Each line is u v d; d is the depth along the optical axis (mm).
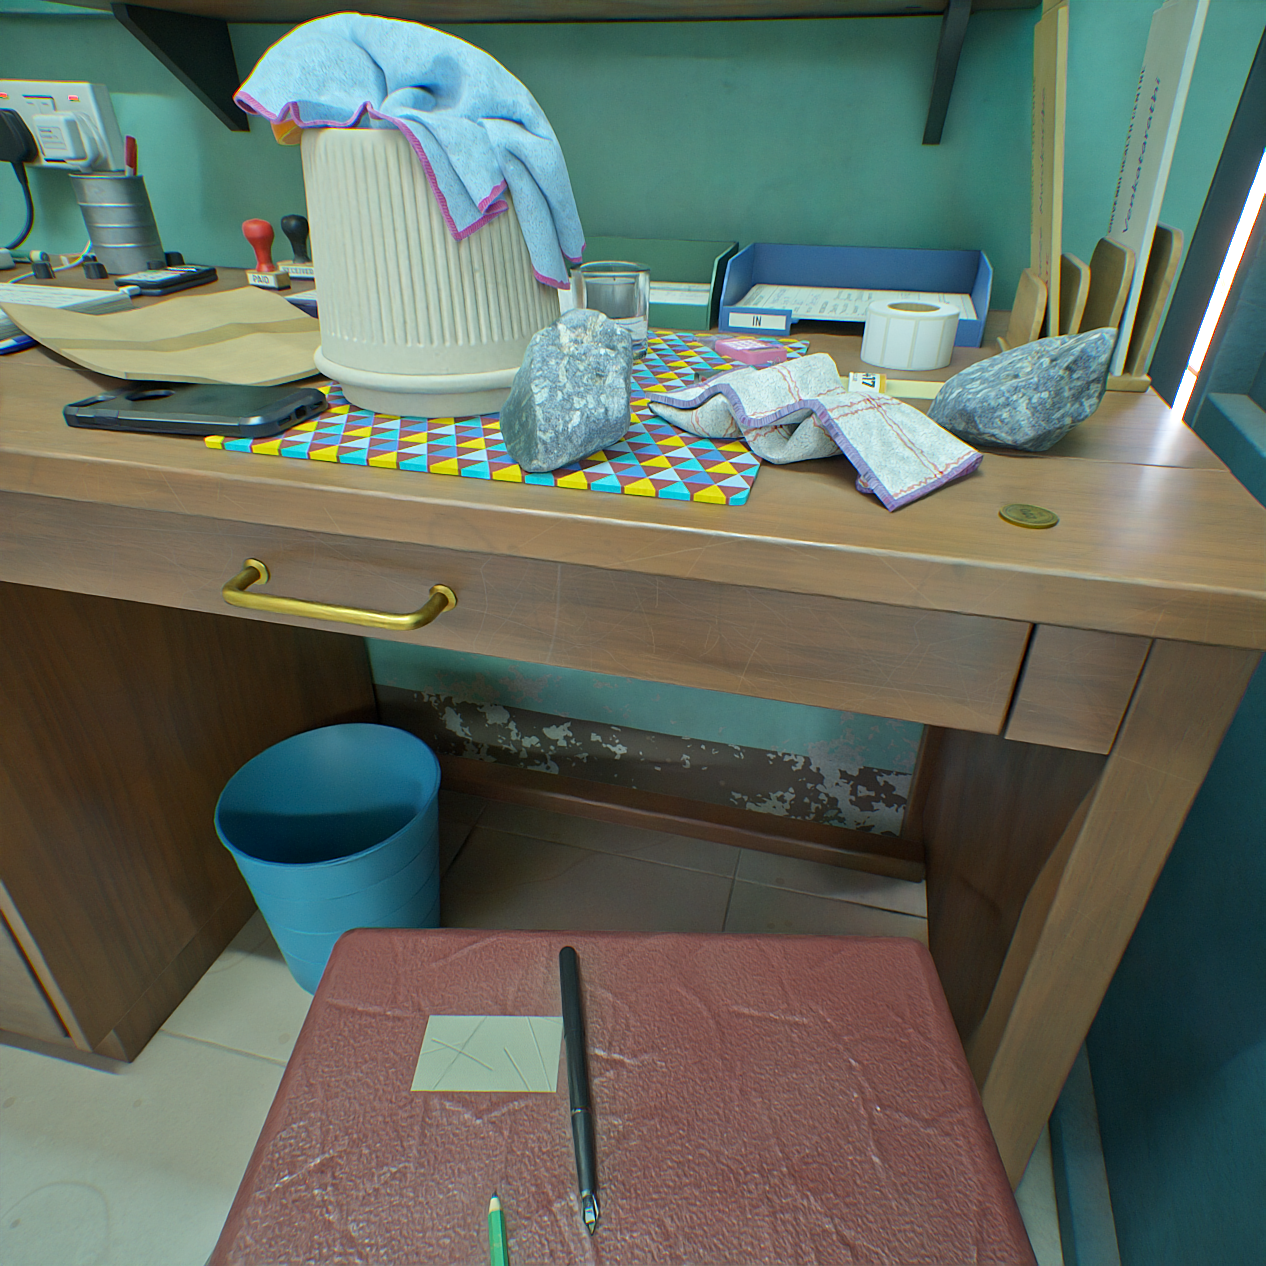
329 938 955
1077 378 452
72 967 862
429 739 1411
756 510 415
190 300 780
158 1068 964
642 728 1282
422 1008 510
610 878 1203
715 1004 514
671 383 599
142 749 907
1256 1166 580
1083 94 776
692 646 450
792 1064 482
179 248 1078
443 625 486
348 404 546
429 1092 467
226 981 1059
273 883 902
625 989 522
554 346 453
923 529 397
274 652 1098
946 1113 460
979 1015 689
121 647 861
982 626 402
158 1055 977
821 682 440
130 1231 828
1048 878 495
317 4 766
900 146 829
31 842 795
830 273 865
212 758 1014
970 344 716
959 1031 752
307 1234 409
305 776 1084
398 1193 424
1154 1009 780
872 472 416
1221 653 384
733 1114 458
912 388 604
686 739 1270
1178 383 870
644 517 406
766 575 397
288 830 1086
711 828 1110
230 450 481
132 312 762
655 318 774
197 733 983
